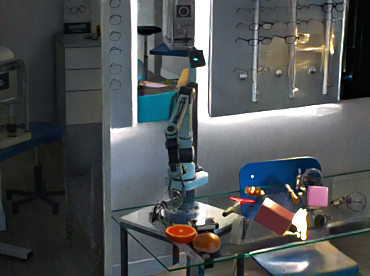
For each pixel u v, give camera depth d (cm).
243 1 420.4
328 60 435.0
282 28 434.6
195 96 355.2
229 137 448.3
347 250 481.9
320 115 471.2
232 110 434.1
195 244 299.6
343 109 477.3
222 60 423.8
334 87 459.2
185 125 343.3
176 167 313.0
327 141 478.2
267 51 434.2
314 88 453.4
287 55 440.3
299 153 471.6
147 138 426.8
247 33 426.2
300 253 370.3
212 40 418.4
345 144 484.5
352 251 480.6
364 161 494.2
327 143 478.5
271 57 436.2
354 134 485.6
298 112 464.0
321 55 449.9
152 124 426.0
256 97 421.6
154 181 435.1
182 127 344.3
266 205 312.1
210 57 421.9
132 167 427.3
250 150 456.4
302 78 448.3
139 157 427.6
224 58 424.1
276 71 439.1
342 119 478.8
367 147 492.5
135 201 433.2
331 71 455.5
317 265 357.8
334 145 481.2
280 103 446.2
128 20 395.9
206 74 432.2
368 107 485.0
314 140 473.9
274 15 430.4
